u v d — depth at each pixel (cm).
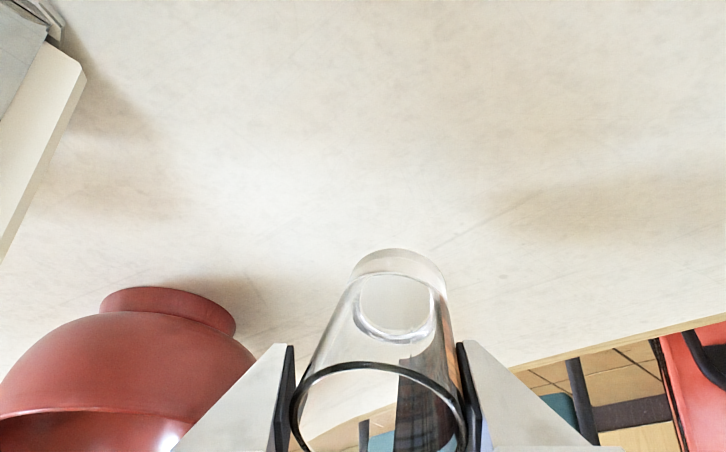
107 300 30.1
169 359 25.2
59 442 31.4
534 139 20.3
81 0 17.0
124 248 26.9
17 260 28.1
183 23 17.3
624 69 17.9
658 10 16.4
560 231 24.4
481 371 17.2
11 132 15.7
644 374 218.4
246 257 27.1
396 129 20.2
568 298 28.6
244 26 17.3
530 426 15.2
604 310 29.3
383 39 17.4
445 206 23.4
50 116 16.6
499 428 15.1
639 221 23.6
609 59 17.7
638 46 17.3
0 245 14.5
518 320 30.6
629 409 236.2
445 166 21.6
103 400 23.6
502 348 33.3
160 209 24.5
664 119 19.4
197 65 18.5
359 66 18.2
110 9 17.1
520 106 19.2
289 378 17.4
